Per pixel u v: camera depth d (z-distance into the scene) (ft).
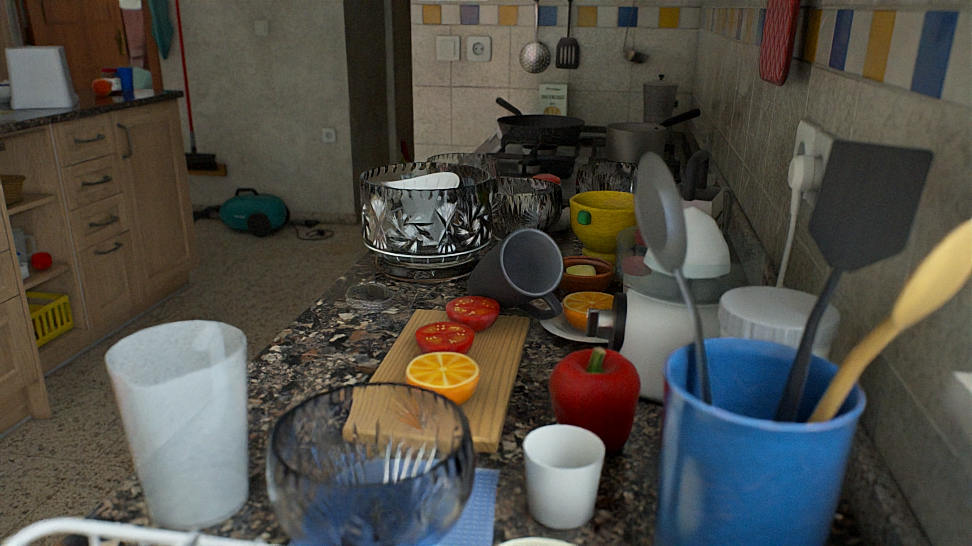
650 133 5.481
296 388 2.596
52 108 8.768
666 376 1.623
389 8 15.855
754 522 1.522
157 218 10.434
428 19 8.180
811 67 2.986
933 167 1.771
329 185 14.814
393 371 2.612
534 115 6.911
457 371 2.383
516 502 2.014
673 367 1.696
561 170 5.993
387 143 16.738
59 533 6.226
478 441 2.217
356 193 14.958
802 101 3.093
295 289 11.588
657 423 2.404
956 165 1.652
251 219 14.009
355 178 14.839
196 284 11.746
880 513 1.779
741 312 2.014
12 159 8.587
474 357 2.722
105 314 9.487
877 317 2.064
